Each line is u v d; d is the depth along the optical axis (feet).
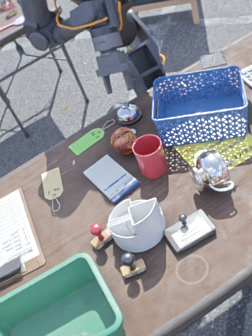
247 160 3.586
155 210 3.085
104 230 3.453
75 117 8.762
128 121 4.322
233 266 2.962
